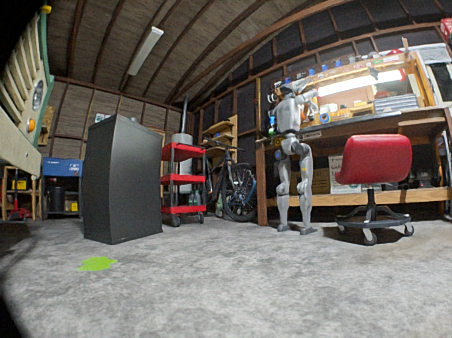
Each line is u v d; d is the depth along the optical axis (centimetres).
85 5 86.7
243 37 278.2
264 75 292.4
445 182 146.1
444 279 35.8
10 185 89.7
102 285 38.2
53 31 80.2
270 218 236.1
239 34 269.0
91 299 29.1
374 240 83.7
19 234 49.6
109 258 62.3
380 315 30.7
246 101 320.4
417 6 135.9
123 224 96.0
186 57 279.8
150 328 26.7
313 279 55.8
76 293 28.4
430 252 58.5
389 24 168.6
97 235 85.6
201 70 325.9
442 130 108.4
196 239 118.6
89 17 108.5
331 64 197.5
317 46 237.9
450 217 115.7
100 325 21.5
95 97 223.2
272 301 43.6
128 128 101.6
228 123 308.6
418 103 135.6
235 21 231.0
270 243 108.3
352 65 168.7
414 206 167.2
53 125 157.7
